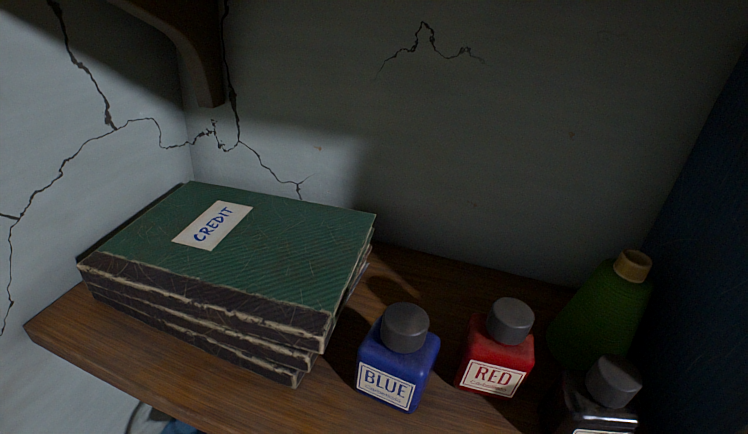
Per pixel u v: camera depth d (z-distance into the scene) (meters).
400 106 0.340
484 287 0.364
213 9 0.332
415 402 0.234
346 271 0.290
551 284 0.373
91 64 0.292
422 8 0.289
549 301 0.351
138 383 0.249
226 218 0.341
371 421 0.242
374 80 0.335
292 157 0.406
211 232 0.320
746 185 0.194
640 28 0.243
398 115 0.345
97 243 0.346
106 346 0.273
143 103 0.360
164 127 0.398
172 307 0.261
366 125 0.360
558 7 0.256
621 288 0.237
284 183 0.427
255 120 0.397
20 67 0.238
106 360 0.262
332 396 0.256
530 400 0.259
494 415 0.248
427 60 0.311
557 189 0.330
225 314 0.247
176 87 0.399
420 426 0.240
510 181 0.341
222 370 0.267
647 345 0.263
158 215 0.338
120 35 0.311
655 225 0.291
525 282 0.374
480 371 0.244
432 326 0.318
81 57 0.281
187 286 0.262
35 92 0.254
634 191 0.305
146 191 0.396
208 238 0.313
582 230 0.340
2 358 0.271
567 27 0.261
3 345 0.270
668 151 0.278
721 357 0.186
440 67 0.310
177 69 0.392
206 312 0.252
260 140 0.408
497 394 0.251
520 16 0.268
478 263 0.399
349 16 0.311
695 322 0.215
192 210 0.349
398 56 0.317
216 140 0.427
